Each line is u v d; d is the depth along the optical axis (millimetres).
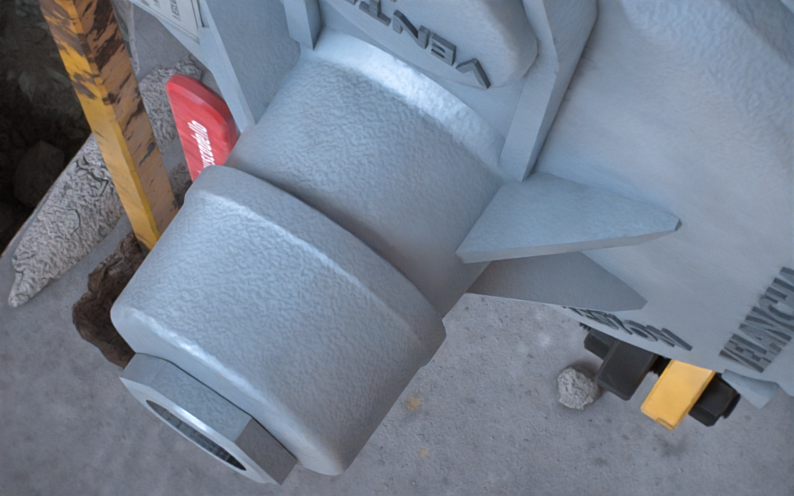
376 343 517
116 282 1490
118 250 1454
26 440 1413
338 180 517
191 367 511
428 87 517
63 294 1442
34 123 1881
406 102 520
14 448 1411
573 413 1419
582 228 517
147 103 1470
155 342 516
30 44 1822
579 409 1413
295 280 509
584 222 517
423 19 444
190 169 684
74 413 1418
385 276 514
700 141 465
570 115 490
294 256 510
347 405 517
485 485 1405
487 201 531
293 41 541
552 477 1406
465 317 1438
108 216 1450
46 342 1432
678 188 493
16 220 1854
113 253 1451
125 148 1192
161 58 1492
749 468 1408
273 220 512
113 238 1454
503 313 1439
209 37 602
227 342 504
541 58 443
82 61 1059
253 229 514
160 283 518
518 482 1405
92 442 1412
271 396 504
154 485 1404
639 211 512
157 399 519
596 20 443
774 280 511
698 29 432
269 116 536
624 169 500
